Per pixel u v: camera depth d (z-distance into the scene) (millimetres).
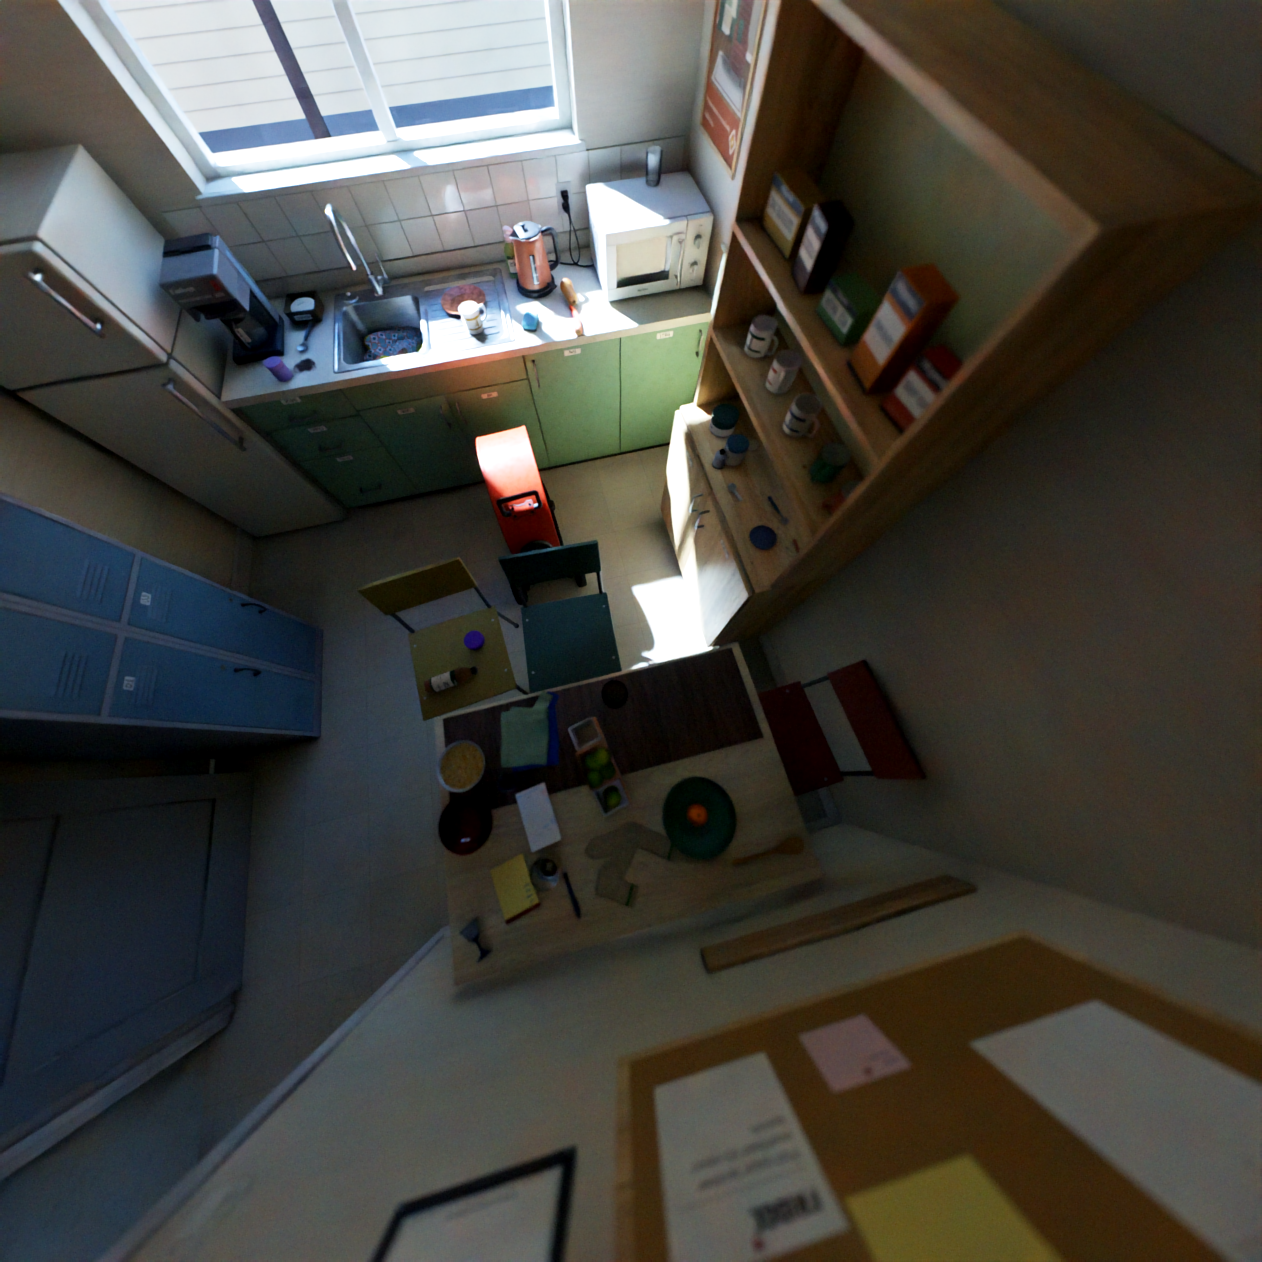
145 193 1508
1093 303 532
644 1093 634
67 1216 1173
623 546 2409
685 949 1064
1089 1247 356
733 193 1508
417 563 2386
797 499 1130
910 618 1141
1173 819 682
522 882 1168
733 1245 420
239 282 1557
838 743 1667
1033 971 674
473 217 1790
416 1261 491
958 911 919
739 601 1496
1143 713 688
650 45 1474
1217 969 607
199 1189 695
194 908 1585
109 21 1247
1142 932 717
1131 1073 483
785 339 1361
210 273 1431
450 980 1244
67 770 1413
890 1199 424
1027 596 826
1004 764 961
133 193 1501
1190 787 652
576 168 1725
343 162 1613
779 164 1016
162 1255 585
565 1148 594
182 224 1598
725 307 1327
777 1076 603
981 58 584
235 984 1651
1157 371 585
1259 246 484
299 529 2482
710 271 1817
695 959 1005
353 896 1790
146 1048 1369
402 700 2098
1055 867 898
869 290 880
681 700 1352
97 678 1184
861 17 641
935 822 1227
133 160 1432
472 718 1340
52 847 1240
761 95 895
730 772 1273
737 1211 449
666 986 925
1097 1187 392
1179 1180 382
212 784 1758
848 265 1029
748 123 1336
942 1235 387
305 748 2018
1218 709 602
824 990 779
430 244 1841
